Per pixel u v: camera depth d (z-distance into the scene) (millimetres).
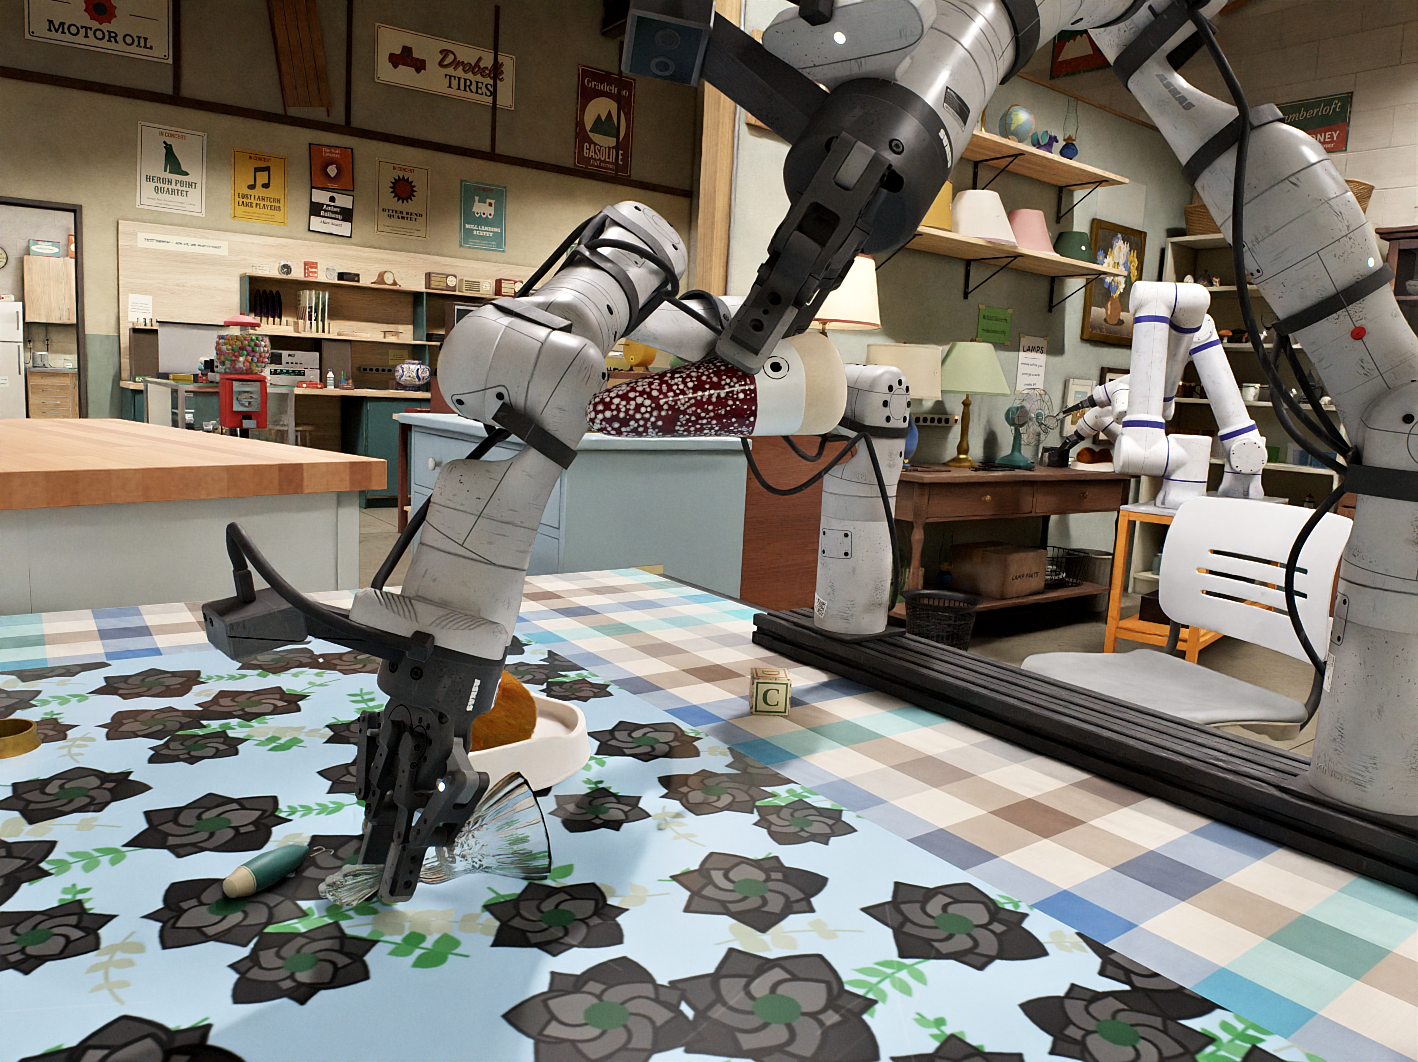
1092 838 772
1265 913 663
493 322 605
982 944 611
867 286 3524
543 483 609
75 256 6642
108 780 774
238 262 7186
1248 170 735
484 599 593
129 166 6701
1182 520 2318
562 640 1285
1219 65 725
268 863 627
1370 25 4752
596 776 845
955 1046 511
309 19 7143
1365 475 713
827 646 1203
